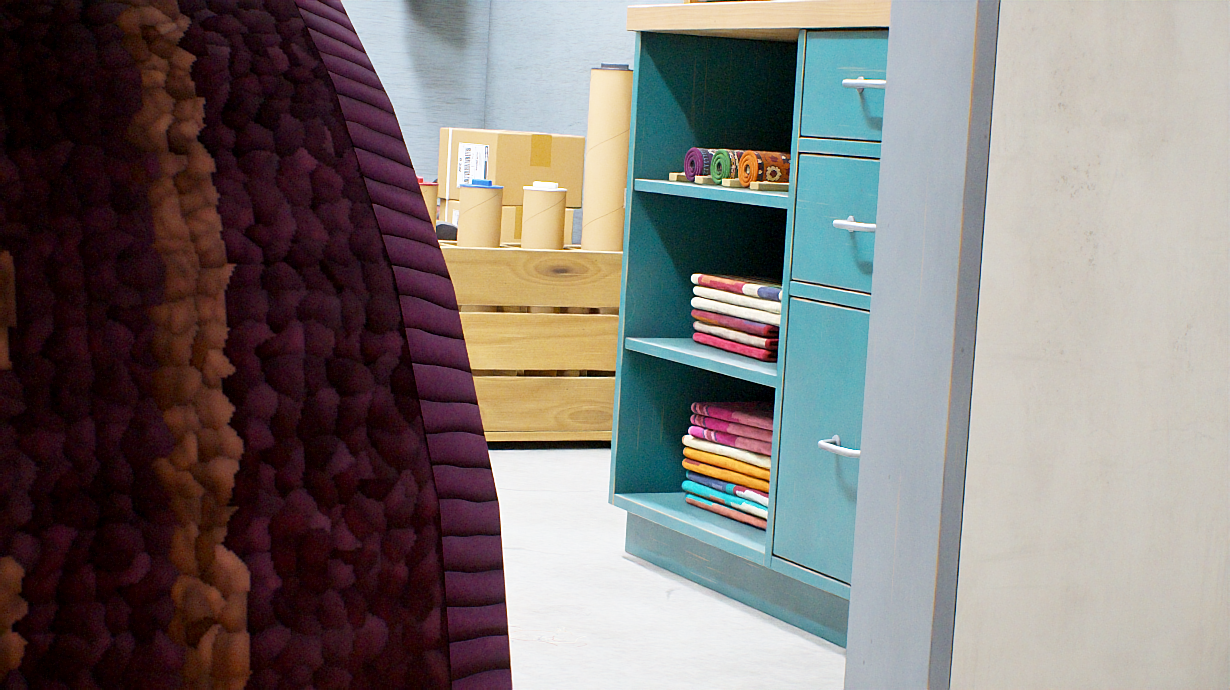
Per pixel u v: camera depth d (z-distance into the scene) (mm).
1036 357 2207
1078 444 2240
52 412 185
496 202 4893
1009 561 2221
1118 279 2238
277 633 191
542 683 2922
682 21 3567
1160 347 2269
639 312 3779
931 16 2202
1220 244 2286
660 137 3760
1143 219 2243
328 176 203
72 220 191
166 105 200
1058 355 2218
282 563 191
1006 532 2215
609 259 4949
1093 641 2275
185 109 201
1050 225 2197
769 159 3548
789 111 3855
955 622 2202
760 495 3535
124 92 199
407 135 5883
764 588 3418
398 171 208
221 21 210
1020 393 2204
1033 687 2250
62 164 194
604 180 4994
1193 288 2278
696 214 3803
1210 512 2319
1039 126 2179
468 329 4830
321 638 192
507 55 5833
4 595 182
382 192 205
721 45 3788
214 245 195
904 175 2242
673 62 3754
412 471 196
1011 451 2207
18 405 184
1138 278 2248
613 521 4120
